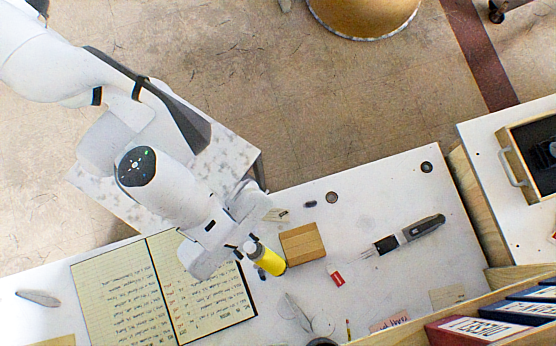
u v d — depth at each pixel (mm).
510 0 2189
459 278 1267
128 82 788
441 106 2202
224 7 2298
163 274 1238
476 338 607
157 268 1242
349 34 2250
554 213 1164
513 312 707
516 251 1139
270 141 2139
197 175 1383
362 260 1272
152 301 1221
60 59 756
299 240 1211
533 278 849
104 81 789
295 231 1216
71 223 2027
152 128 794
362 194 1316
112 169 1027
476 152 1197
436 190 1324
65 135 2121
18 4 825
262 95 2192
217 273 1242
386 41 2276
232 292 1232
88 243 2009
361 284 1257
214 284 1236
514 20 2322
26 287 1233
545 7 2344
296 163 2118
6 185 2060
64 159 2094
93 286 1226
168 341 1199
